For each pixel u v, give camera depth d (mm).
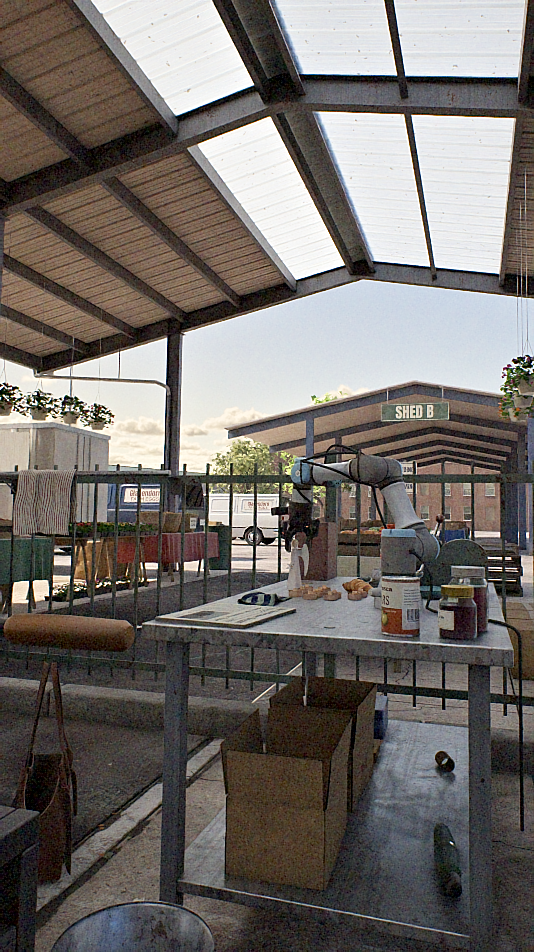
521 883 1875
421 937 1256
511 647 1218
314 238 10828
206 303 12622
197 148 7929
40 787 2161
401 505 1876
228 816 1440
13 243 9320
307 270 11998
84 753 2843
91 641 666
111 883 1840
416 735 2386
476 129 7297
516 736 2756
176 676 1440
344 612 1647
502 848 2074
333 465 1923
